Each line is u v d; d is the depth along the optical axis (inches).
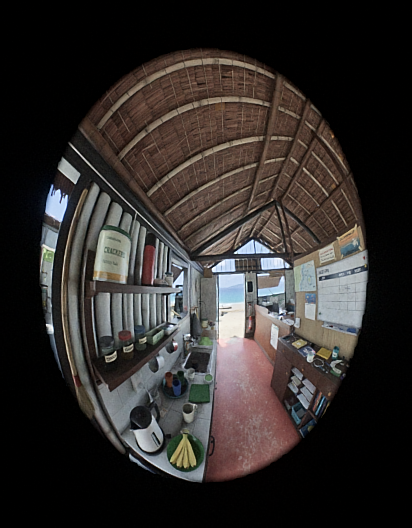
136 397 10.61
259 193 58.00
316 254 25.20
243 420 21.30
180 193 33.33
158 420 8.49
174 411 13.00
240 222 66.50
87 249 7.58
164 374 24.35
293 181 40.17
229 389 44.58
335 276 13.08
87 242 7.57
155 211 29.18
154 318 25.99
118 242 9.71
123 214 15.93
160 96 6.19
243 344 100.48
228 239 101.15
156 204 31.17
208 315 95.86
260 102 9.00
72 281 4.54
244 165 34.57
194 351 43.86
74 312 4.26
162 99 6.99
